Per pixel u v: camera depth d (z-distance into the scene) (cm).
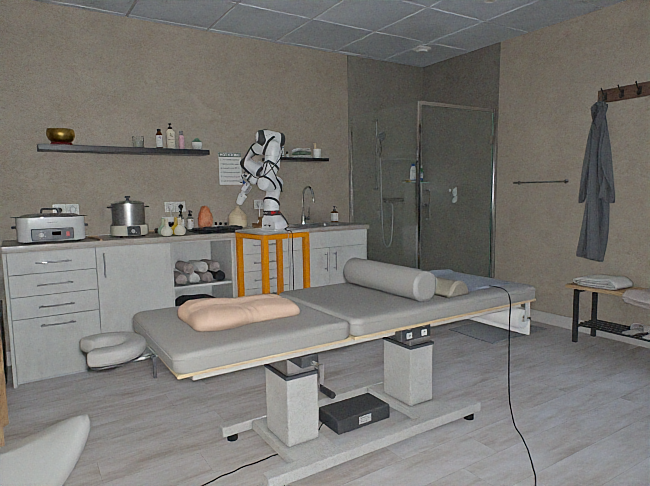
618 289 354.7
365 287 261.9
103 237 349.9
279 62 442.0
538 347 366.0
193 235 354.9
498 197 463.1
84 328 325.0
